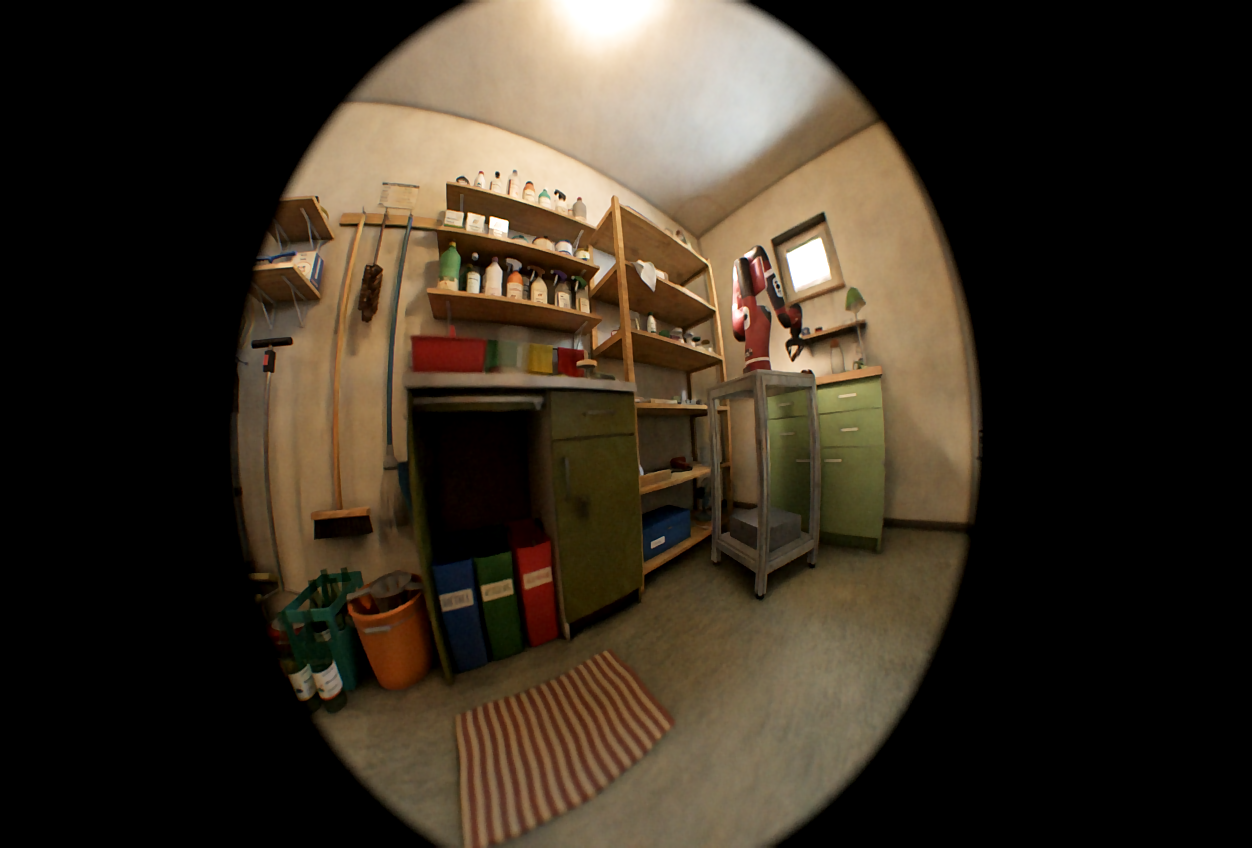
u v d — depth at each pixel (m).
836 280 1.231
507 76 0.765
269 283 0.368
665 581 1.125
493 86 0.795
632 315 1.584
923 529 0.745
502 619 0.694
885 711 0.233
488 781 0.299
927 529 0.721
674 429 1.767
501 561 0.711
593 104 1.004
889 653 0.352
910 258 0.713
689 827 0.220
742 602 0.852
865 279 1.001
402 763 0.272
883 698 0.262
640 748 0.392
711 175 1.478
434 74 0.617
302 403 0.559
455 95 0.768
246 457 0.383
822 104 0.709
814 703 0.363
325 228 0.530
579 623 0.848
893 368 0.923
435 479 0.862
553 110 1.011
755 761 0.301
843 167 0.924
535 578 0.772
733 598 0.892
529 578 0.760
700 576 1.114
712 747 0.365
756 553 0.935
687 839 0.200
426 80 0.625
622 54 0.732
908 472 0.857
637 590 0.991
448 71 0.634
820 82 0.596
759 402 0.850
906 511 0.855
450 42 0.506
